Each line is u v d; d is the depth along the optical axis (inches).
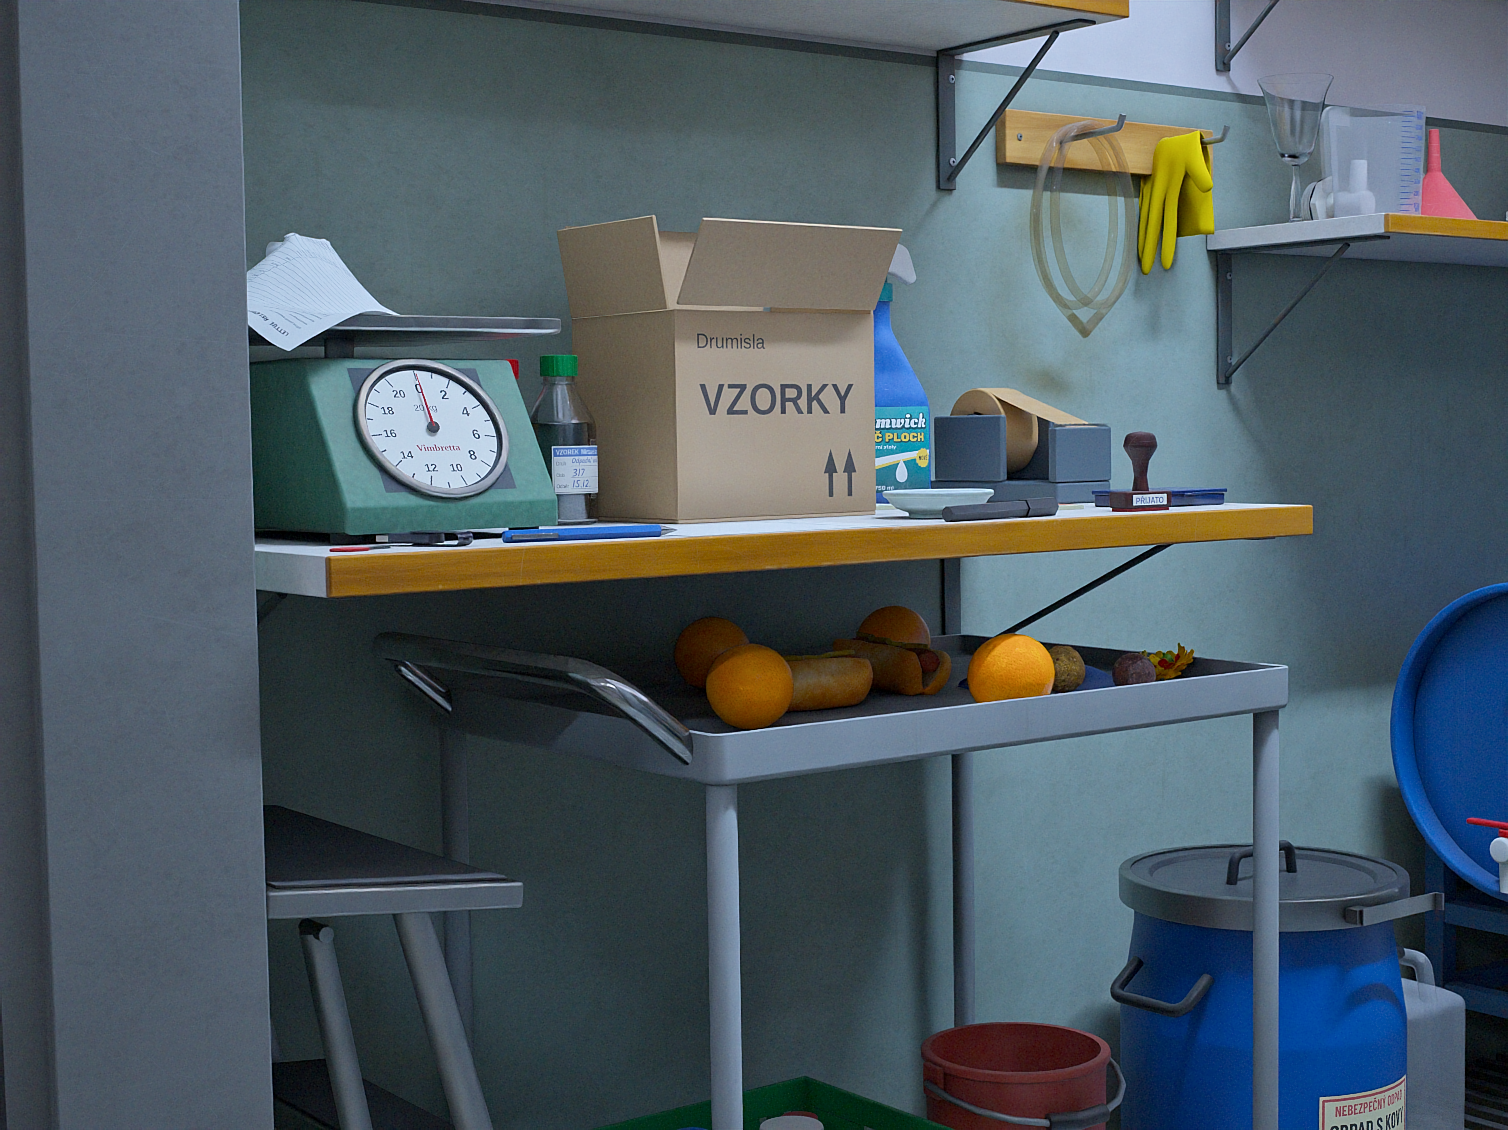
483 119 79.55
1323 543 109.19
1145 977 91.60
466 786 78.02
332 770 76.99
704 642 79.62
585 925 83.65
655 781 85.34
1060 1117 78.55
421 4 77.85
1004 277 95.39
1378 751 112.55
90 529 53.47
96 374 53.40
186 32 54.41
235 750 55.99
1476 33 115.16
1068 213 97.57
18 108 52.05
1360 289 110.15
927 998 94.40
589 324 75.45
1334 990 88.09
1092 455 85.28
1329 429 109.11
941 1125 78.40
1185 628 103.31
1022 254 95.98
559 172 81.59
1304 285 107.52
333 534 62.02
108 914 54.13
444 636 79.47
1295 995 87.81
